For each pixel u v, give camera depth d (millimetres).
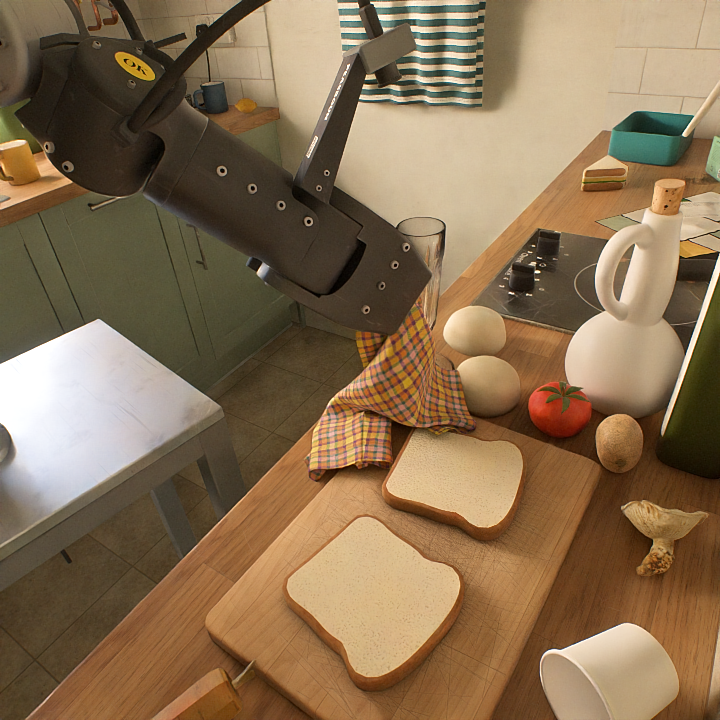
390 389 491
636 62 1270
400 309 434
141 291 1671
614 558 428
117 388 663
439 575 394
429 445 500
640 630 335
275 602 401
